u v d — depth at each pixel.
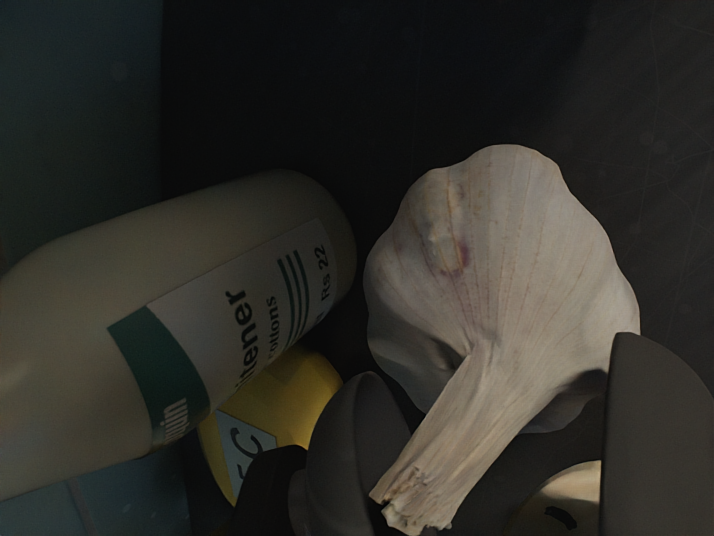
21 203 0.115
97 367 0.063
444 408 0.063
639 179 0.088
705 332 0.093
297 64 0.114
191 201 0.094
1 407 0.055
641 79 0.081
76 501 0.178
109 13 0.115
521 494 0.137
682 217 0.087
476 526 0.152
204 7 0.120
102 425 0.064
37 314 0.061
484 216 0.070
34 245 0.123
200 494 0.251
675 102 0.079
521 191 0.070
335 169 0.122
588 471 0.097
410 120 0.107
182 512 0.271
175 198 0.097
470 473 0.058
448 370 0.076
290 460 0.070
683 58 0.076
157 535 0.252
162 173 0.155
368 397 0.078
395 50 0.102
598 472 0.094
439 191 0.076
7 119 0.103
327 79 0.112
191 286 0.077
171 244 0.080
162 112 0.144
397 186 0.116
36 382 0.058
